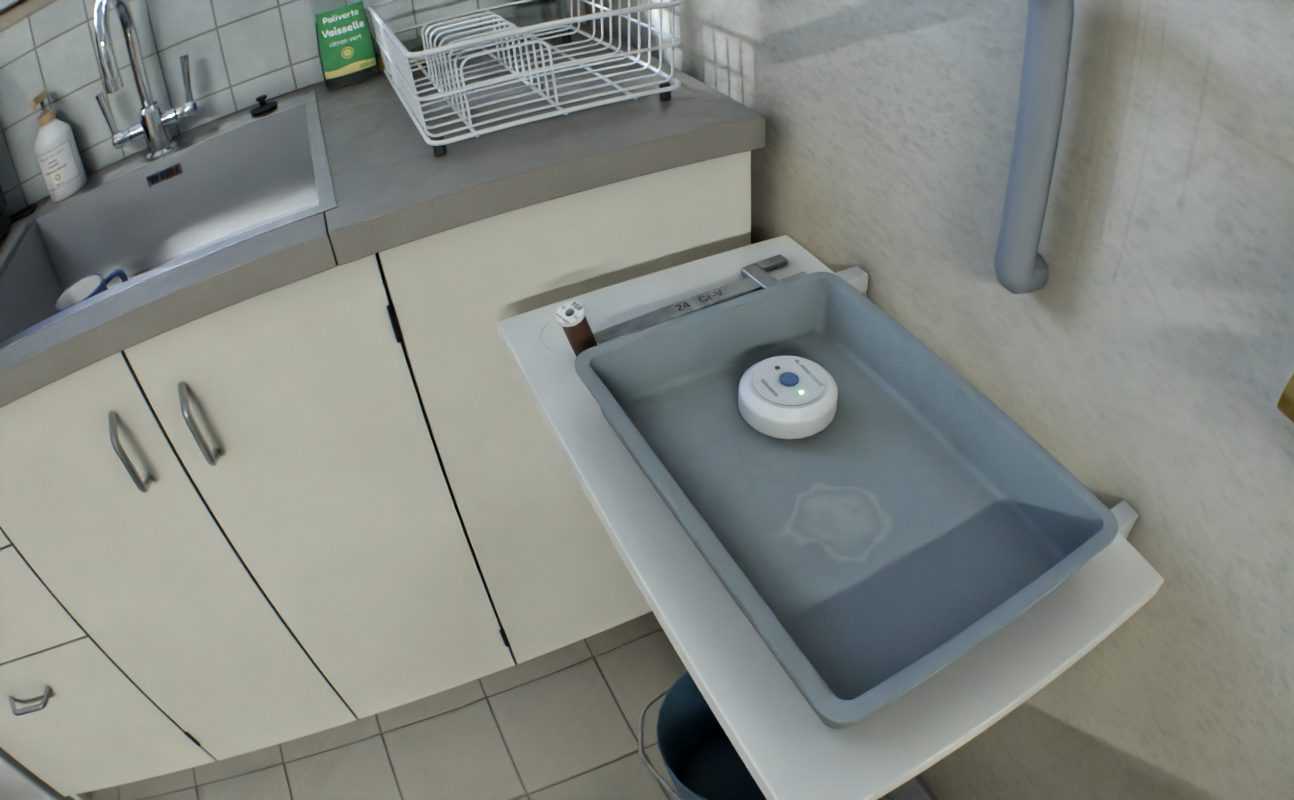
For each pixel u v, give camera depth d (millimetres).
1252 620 403
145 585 802
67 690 827
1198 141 359
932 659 368
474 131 746
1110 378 503
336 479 850
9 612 712
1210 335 400
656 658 1315
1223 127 336
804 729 397
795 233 871
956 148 579
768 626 395
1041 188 470
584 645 1344
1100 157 443
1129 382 485
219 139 960
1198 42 326
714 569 474
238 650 935
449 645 1115
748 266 736
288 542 870
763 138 805
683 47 950
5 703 779
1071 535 450
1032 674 402
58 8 771
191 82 973
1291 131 287
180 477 748
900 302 731
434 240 737
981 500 505
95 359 607
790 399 552
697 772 1140
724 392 607
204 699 960
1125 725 557
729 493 529
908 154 639
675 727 1069
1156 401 463
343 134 863
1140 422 484
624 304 711
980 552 472
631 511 527
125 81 910
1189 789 476
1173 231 405
